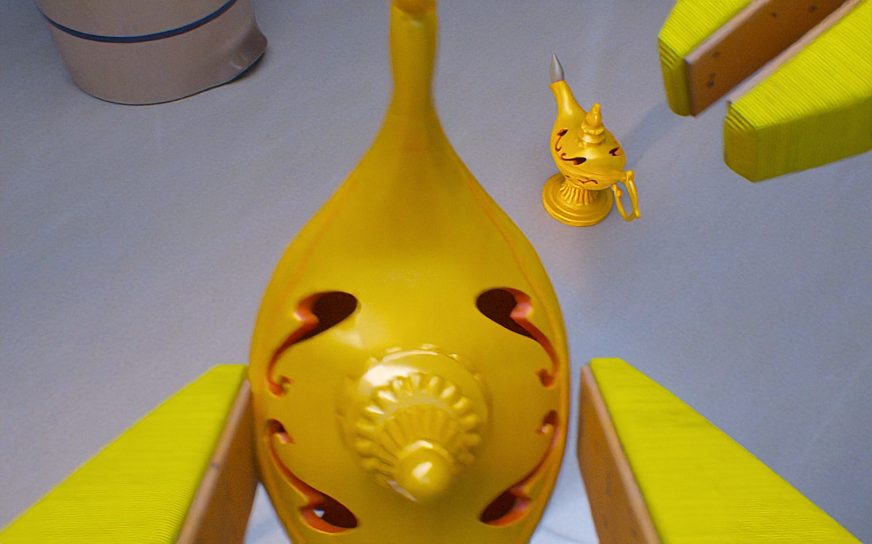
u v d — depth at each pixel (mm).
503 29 681
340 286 108
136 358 480
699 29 112
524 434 112
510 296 124
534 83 640
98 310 500
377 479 97
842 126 108
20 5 680
